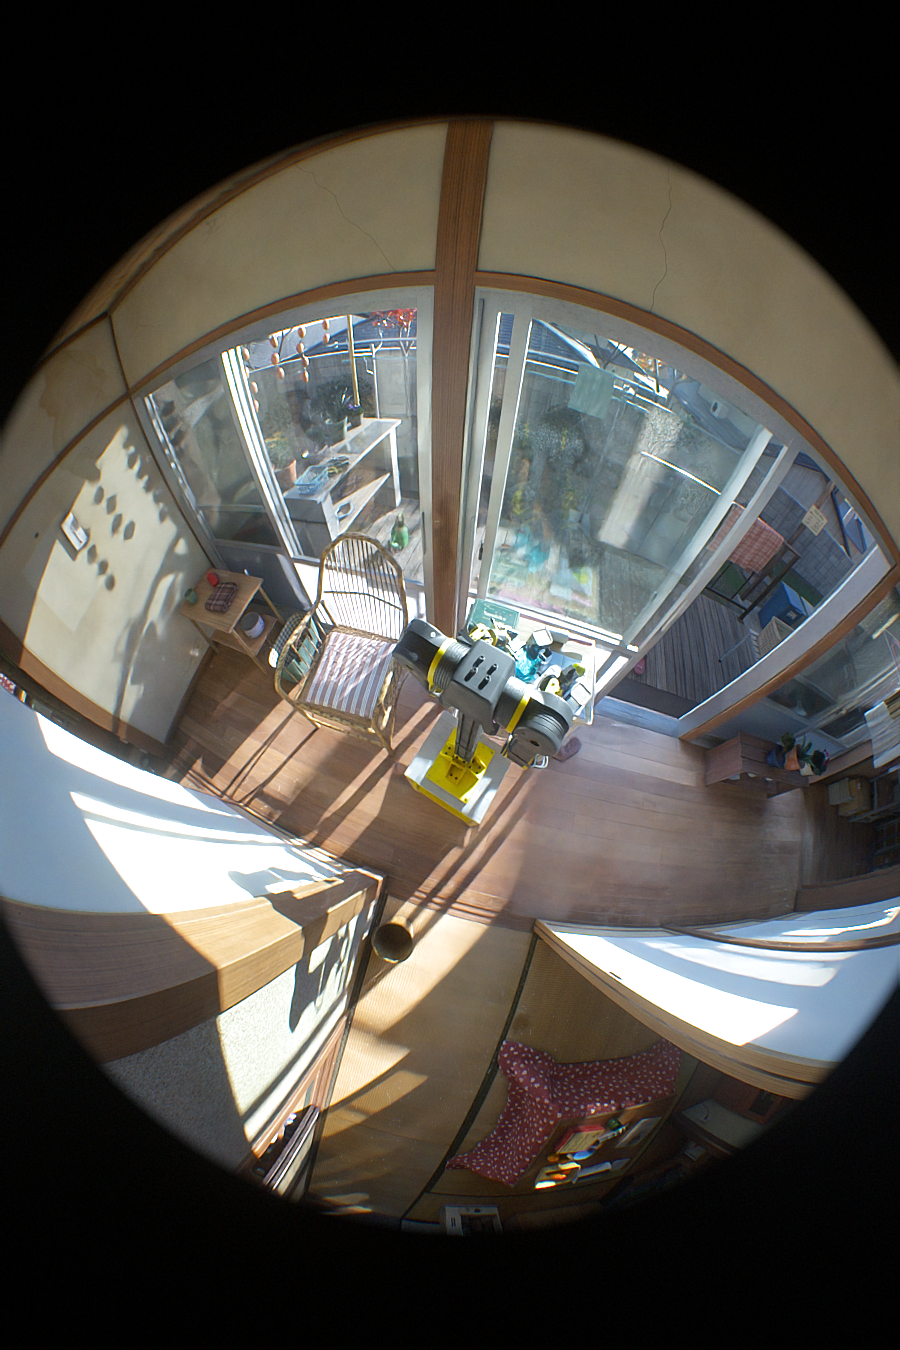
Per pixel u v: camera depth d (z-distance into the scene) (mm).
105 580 853
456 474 886
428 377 646
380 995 1123
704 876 1453
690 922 1319
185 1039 103
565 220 193
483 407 725
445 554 1194
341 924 750
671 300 280
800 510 3071
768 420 387
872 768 1164
